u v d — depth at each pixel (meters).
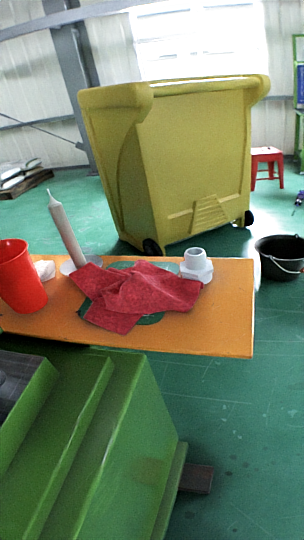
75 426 0.372
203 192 1.890
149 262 0.584
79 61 3.070
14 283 0.443
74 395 0.415
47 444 0.351
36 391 0.391
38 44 3.320
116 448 0.393
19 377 0.387
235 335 0.407
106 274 0.515
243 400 1.140
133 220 2.072
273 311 1.541
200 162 1.738
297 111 2.960
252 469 0.893
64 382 0.437
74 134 4.291
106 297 0.452
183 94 1.420
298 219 2.351
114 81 3.582
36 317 0.491
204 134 1.632
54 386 0.432
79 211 3.061
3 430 0.323
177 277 0.508
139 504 0.515
